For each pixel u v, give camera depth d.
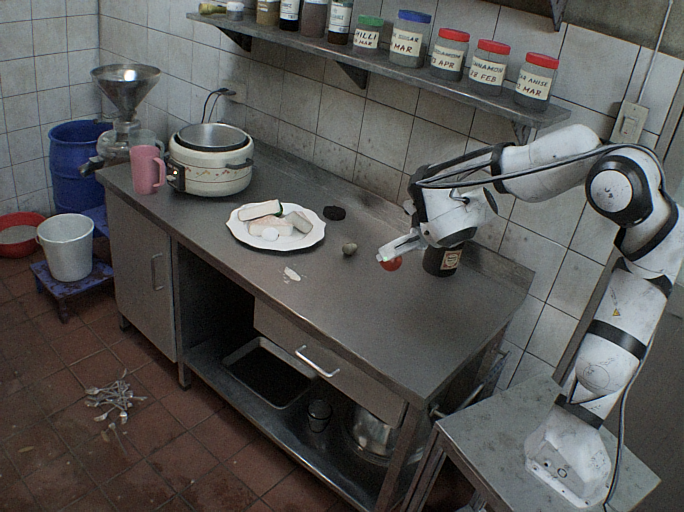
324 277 1.518
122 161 2.222
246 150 1.790
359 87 1.709
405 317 1.415
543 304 1.582
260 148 2.134
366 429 1.684
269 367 1.999
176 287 1.807
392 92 1.677
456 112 1.558
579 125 0.866
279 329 1.458
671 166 1.214
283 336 1.457
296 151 2.045
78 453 1.725
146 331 2.078
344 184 1.908
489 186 1.571
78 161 2.615
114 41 2.661
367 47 1.464
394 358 1.269
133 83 2.052
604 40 1.214
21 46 2.426
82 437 1.786
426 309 1.459
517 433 1.161
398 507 1.769
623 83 1.222
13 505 1.492
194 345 2.055
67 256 2.200
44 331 2.208
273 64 1.968
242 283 1.474
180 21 2.243
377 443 1.668
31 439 1.727
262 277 1.472
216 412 2.016
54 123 2.782
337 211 1.831
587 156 0.828
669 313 1.342
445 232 1.087
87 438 1.788
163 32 2.353
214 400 2.063
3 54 2.368
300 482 1.803
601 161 0.787
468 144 1.569
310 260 1.583
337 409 1.872
